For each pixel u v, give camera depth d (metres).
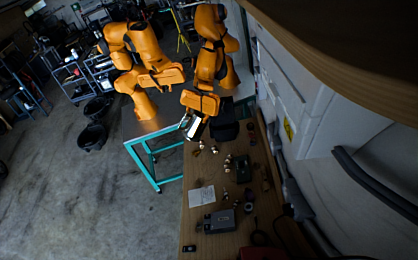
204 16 0.933
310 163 0.548
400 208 0.335
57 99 4.678
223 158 1.167
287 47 0.176
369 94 0.109
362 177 0.356
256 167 1.021
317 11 0.173
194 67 0.915
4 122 4.621
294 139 0.435
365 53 0.119
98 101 3.669
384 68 0.108
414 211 0.321
